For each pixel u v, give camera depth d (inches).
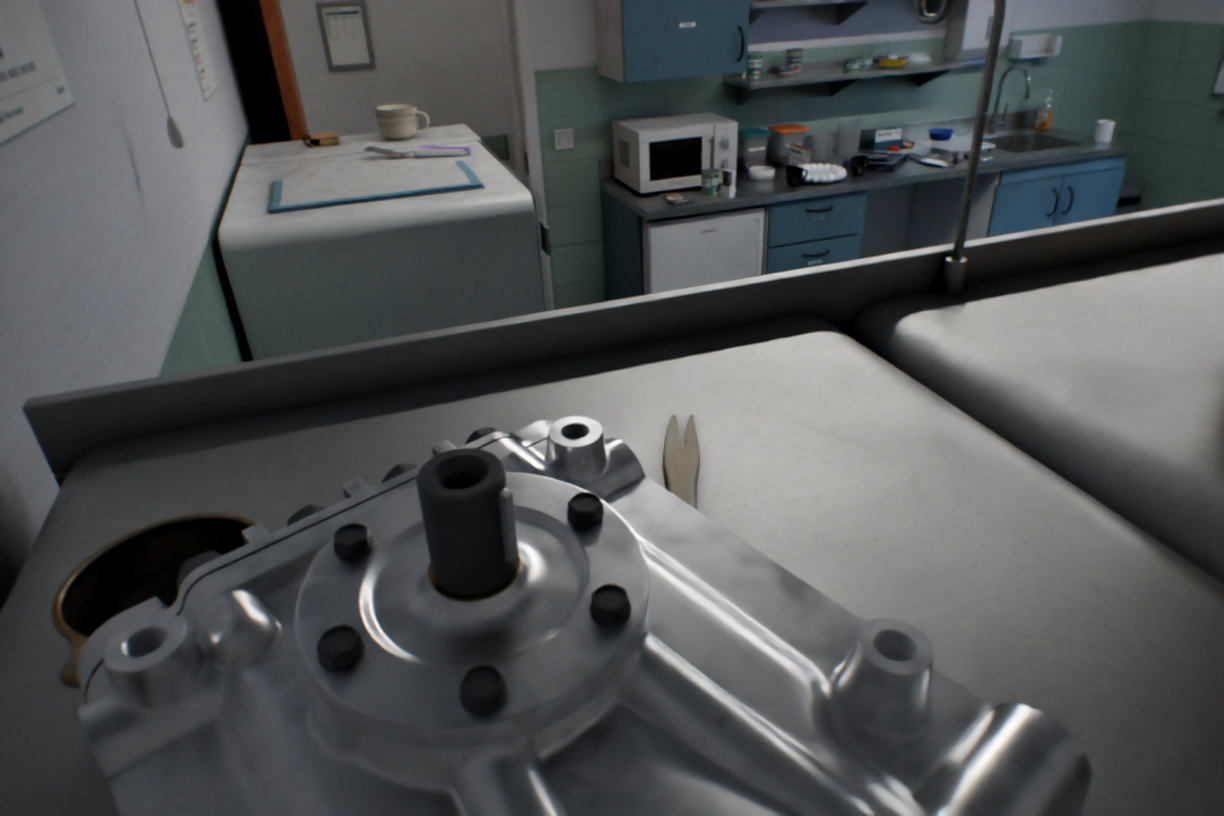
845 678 6.69
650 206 130.19
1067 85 173.03
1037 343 23.89
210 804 6.10
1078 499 17.24
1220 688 12.72
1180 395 20.85
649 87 143.38
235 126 84.59
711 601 7.48
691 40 128.27
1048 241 28.77
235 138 82.56
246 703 6.60
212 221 58.86
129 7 46.50
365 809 5.76
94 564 12.46
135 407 20.88
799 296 26.26
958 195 159.10
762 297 25.79
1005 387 21.99
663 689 6.21
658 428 20.48
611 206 144.16
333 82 175.97
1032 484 17.70
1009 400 21.61
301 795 5.90
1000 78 162.57
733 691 6.58
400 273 61.49
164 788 6.21
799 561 15.78
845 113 158.55
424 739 5.55
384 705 5.64
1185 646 13.49
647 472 18.74
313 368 21.98
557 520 7.29
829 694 6.86
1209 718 12.24
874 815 5.67
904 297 27.46
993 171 146.18
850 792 5.80
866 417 20.53
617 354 24.43
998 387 22.11
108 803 11.74
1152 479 18.09
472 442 9.16
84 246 30.63
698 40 128.64
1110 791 11.26
